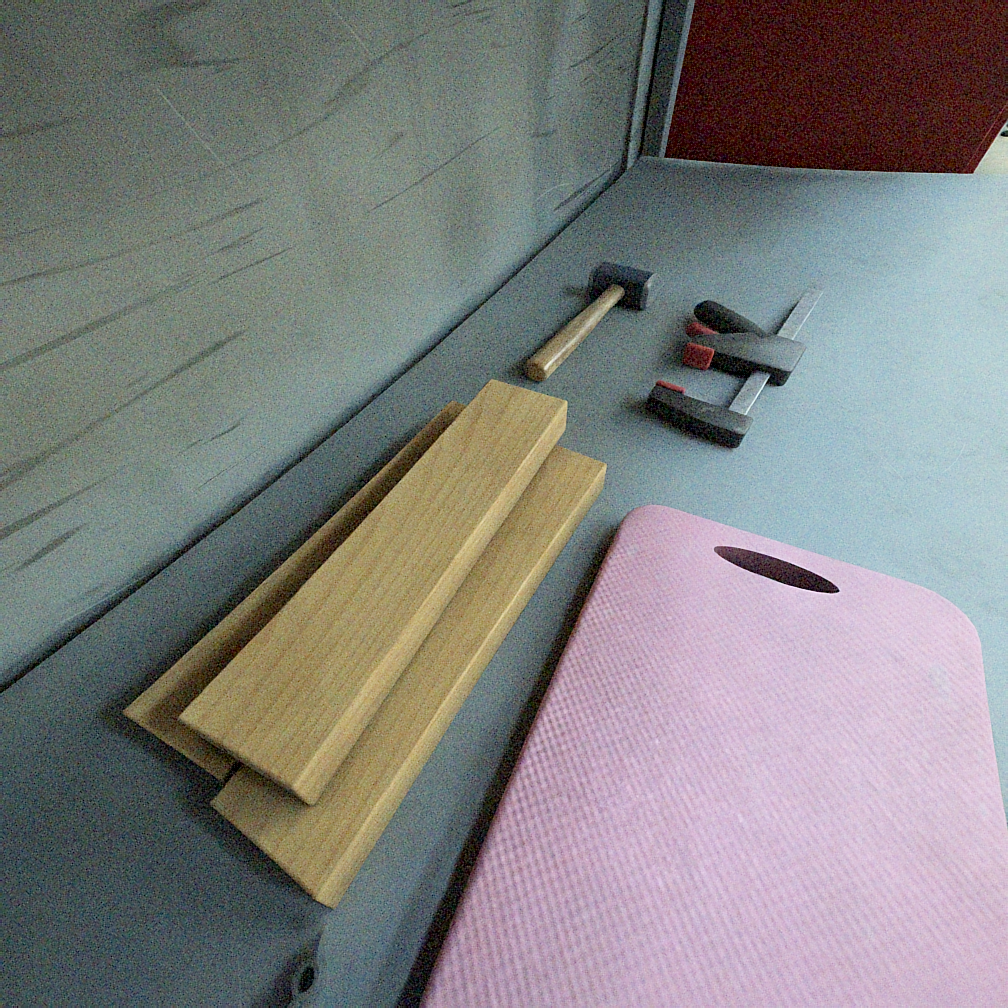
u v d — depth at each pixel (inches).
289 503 21.36
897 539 19.46
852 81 41.67
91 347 16.97
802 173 41.59
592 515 20.49
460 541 16.06
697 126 47.02
